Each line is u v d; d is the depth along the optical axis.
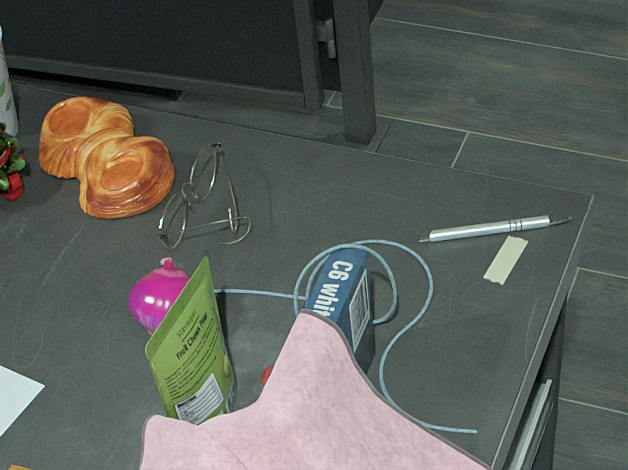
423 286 1.168
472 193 1.232
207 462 0.965
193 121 1.319
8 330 1.171
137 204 1.231
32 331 1.168
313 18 2.403
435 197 1.233
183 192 1.202
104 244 1.226
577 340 2.325
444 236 1.192
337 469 0.956
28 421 1.109
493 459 1.056
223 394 1.065
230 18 2.445
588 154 2.602
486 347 1.122
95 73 2.637
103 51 2.597
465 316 1.144
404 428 1.024
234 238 1.219
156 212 1.246
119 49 2.581
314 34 2.426
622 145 2.609
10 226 1.249
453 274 1.174
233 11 2.431
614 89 2.709
